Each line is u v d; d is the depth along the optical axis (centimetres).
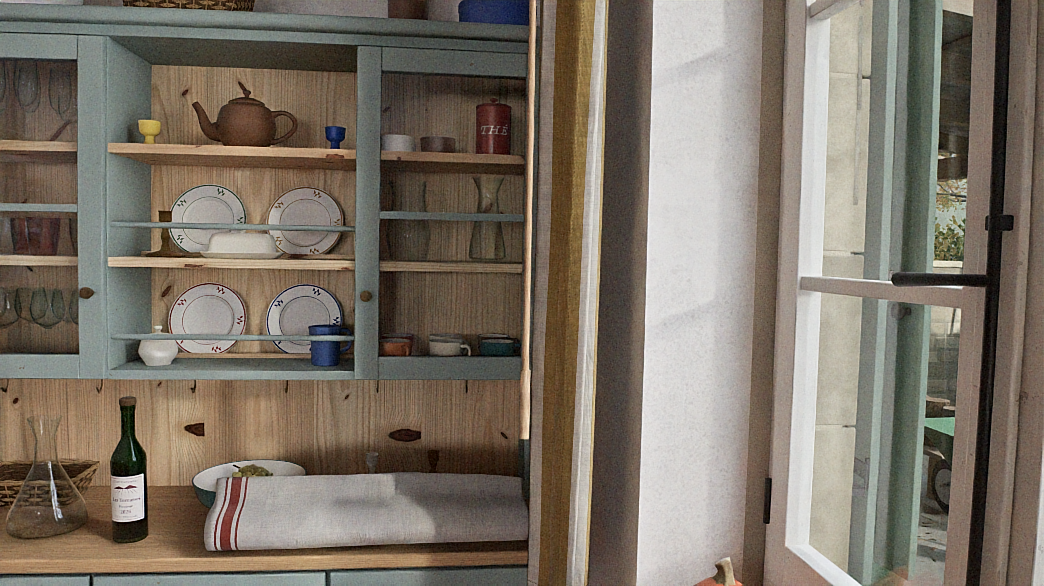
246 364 176.7
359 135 166.2
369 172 166.9
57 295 187.0
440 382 200.4
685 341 127.9
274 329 190.6
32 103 183.6
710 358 128.7
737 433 130.1
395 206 196.3
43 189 185.1
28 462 185.4
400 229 196.8
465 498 160.1
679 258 127.0
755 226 128.3
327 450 197.7
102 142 159.8
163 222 165.8
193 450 193.3
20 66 182.7
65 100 184.5
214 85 188.9
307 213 192.4
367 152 166.6
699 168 126.5
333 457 198.0
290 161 175.8
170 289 190.4
